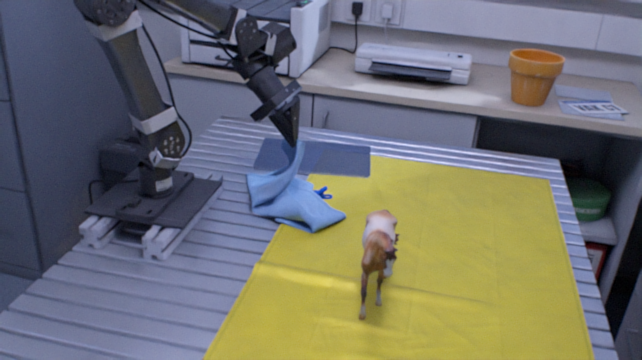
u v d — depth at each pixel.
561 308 0.961
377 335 0.881
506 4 1.857
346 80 1.754
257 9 1.770
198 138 1.504
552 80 1.581
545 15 1.840
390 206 1.235
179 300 0.931
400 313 0.928
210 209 1.188
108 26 0.920
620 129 1.532
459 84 1.771
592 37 1.830
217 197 1.228
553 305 0.967
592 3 1.833
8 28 1.729
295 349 0.846
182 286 0.969
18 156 1.889
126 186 1.159
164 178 1.093
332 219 1.144
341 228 1.146
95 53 2.159
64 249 2.179
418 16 1.942
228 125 1.593
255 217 1.168
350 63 1.920
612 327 2.048
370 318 0.914
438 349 0.861
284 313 0.914
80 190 2.212
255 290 0.961
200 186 1.174
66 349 0.825
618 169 1.837
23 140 1.876
